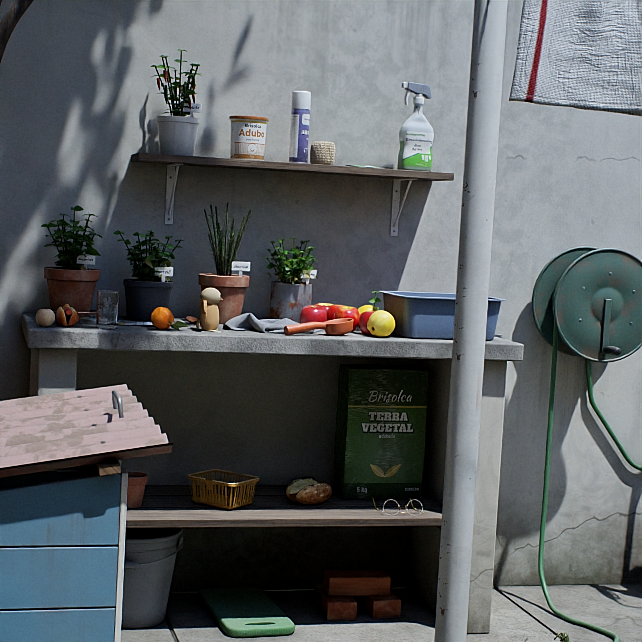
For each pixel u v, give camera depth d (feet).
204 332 11.625
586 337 13.450
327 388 13.558
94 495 8.046
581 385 14.275
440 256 13.733
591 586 14.434
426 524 12.327
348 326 11.975
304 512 12.273
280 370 13.415
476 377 6.317
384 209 13.533
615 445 14.444
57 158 12.665
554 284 13.903
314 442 13.576
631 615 13.424
